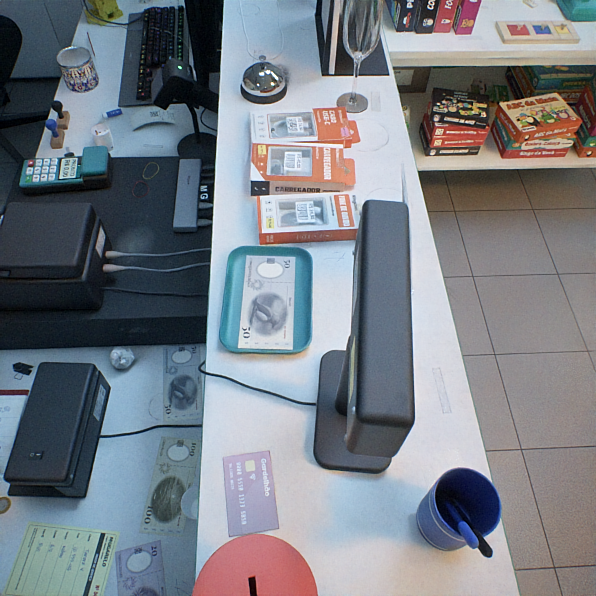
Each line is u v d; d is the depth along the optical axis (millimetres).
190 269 1006
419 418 651
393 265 459
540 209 2318
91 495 878
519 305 2041
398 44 1579
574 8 1633
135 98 1428
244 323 712
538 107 1971
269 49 1067
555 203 2340
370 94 996
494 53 1584
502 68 2342
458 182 2396
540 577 1530
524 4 1722
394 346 416
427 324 725
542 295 2069
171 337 1008
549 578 1529
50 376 879
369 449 432
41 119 2439
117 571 818
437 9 1552
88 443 875
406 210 497
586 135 1973
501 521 588
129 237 1044
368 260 462
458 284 2087
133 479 894
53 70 2637
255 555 457
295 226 778
